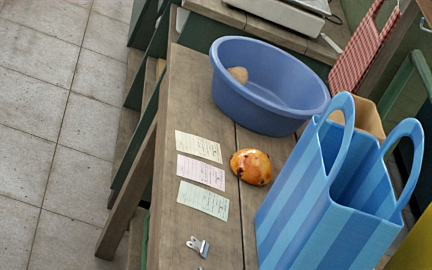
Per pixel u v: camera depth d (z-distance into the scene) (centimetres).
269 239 179.6
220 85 225.8
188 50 249.9
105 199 308.2
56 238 280.5
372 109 206.1
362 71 232.8
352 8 303.1
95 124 344.2
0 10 385.8
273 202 185.3
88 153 326.3
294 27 268.9
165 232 177.6
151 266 183.8
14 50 363.3
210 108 227.7
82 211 297.3
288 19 267.4
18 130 319.0
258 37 268.4
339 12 307.7
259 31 265.0
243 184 204.7
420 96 269.6
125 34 418.1
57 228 284.6
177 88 228.9
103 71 380.6
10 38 369.8
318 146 170.8
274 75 247.7
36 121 328.6
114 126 348.8
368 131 204.0
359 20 292.4
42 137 322.0
